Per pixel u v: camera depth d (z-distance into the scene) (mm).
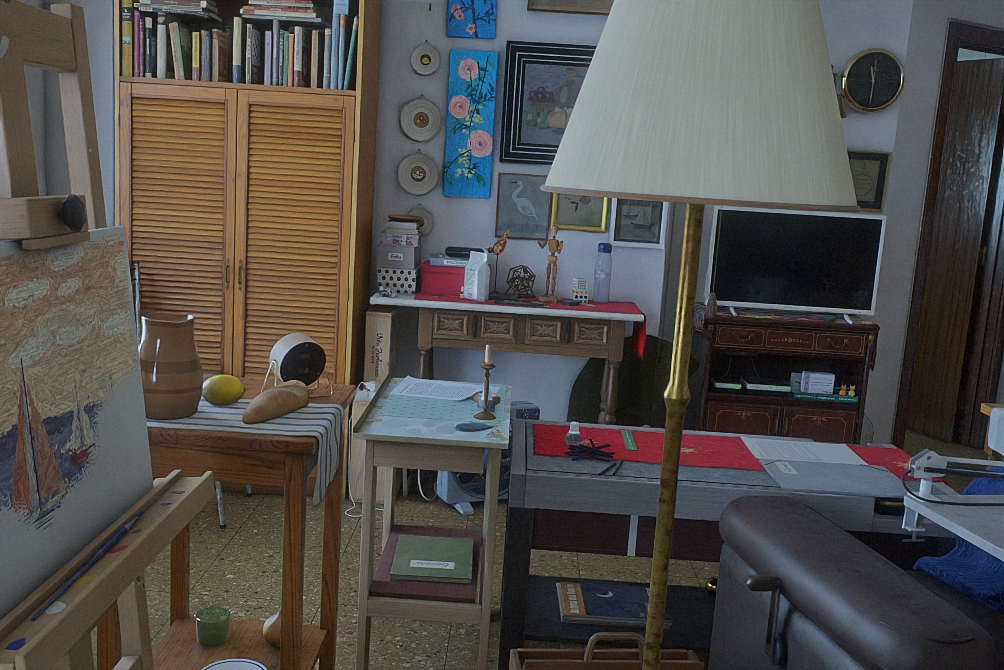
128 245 3797
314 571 3245
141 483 1407
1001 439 2941
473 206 4168
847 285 4298
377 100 4107
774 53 1201
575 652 2182
